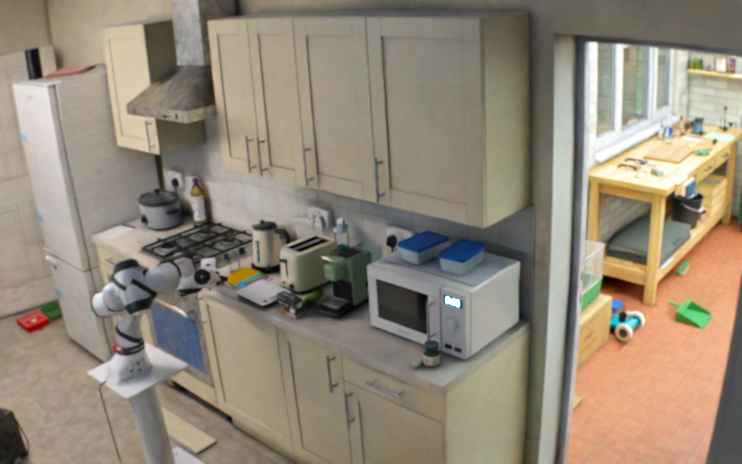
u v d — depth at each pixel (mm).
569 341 2995
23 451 3556
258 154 3151
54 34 5062
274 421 3387
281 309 3077
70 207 4031
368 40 2567
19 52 4765
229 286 3342
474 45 2270
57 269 4505
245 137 3179
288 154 3087
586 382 4016
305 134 2961
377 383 2743
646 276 4767
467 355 2601
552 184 2610
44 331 4977
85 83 3928
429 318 2604
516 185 2597
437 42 2373
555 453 3216
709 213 5694
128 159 4264
